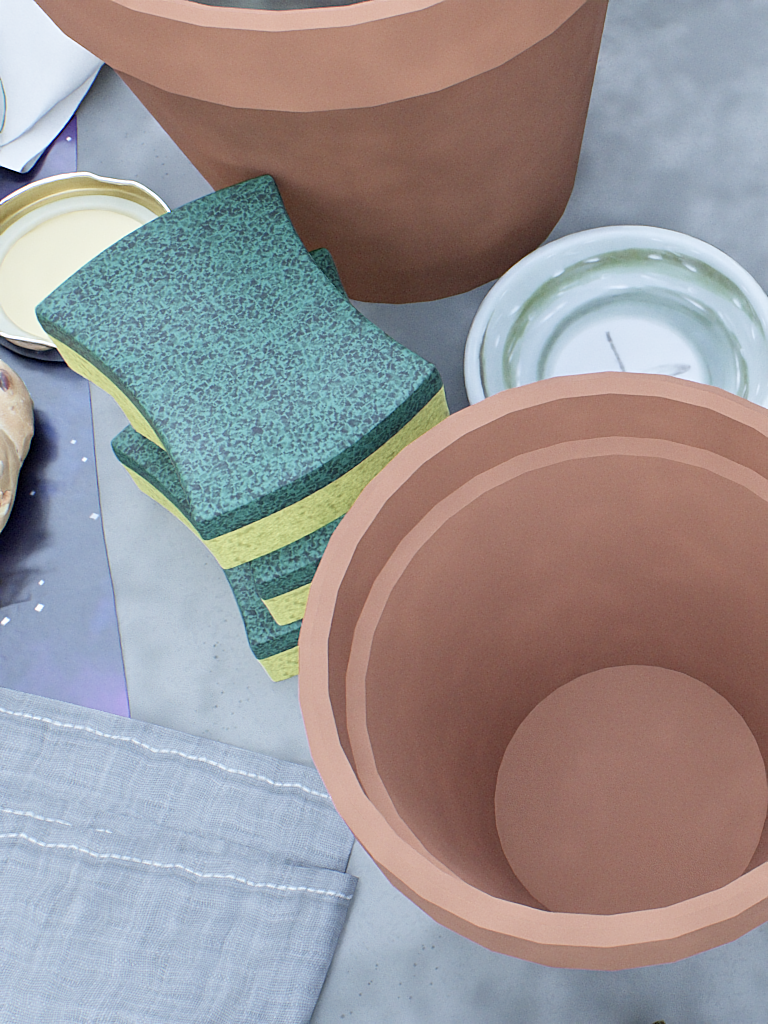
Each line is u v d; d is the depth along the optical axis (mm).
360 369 417
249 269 430
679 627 445
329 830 441
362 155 433
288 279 429
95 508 486
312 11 378
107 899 429
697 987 428
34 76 544
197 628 470
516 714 449
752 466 389
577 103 484
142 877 432
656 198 546
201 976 421
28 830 436
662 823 441
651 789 446
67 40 537
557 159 496
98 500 487
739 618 428
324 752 333
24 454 485
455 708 416
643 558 424
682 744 452
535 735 452
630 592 436
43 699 456
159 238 433
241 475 402
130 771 447
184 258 431
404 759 379
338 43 383
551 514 405
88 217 533
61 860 433
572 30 438
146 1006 417
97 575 476
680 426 386
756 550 404
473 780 428
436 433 368
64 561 478
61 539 481
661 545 420
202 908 429
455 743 417
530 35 411
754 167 553
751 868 415
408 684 389
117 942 424
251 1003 418
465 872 364
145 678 463
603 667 461
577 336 510
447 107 423
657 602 439
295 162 436
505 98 436
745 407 373
